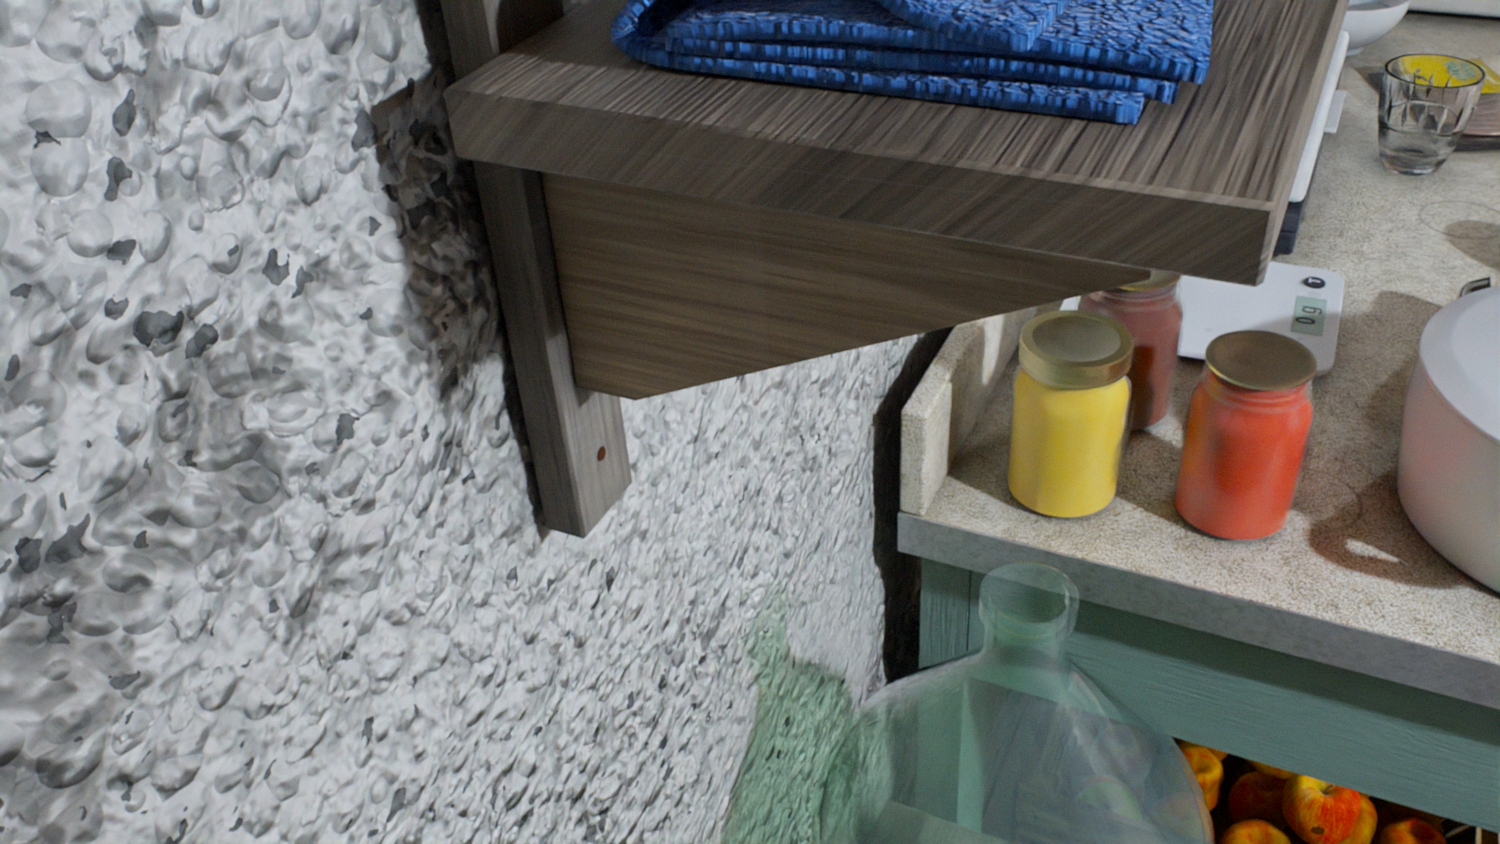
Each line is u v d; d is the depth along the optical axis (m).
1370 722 0.872
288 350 0.381
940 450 0.925
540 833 0.586
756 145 0.337
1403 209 1.246
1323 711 0.884
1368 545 0.872
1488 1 1.593
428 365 0.428
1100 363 0.837
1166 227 0.300
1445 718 0.844
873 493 0.940
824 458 0.830
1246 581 0.851
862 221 0.336
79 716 0.335
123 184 0.317
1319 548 0.872
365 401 0.407
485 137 0.377
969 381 0.961
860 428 0.878
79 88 0.299
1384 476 0.928
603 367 0.468
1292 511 0.904
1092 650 0.947
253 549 0.378
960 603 0.979
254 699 0.390
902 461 0.901
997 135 0.325
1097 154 0.313
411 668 0.463
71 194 0.304
